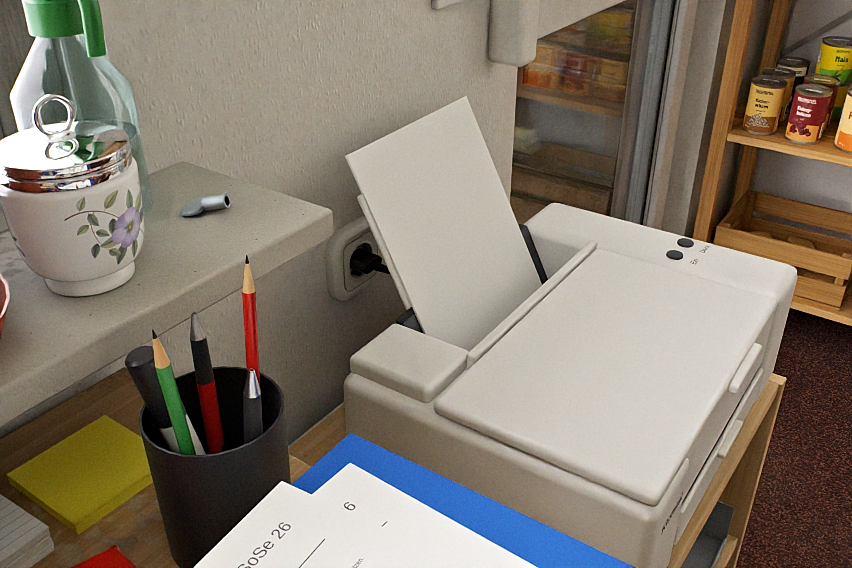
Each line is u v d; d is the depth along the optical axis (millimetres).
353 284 914
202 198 598
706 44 1811
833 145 1804
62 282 500
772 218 2258
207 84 684
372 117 878
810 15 2000
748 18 1741
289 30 742
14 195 459
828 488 1597
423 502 442
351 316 955
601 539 659
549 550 415
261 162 762
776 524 1519
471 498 445
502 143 1220
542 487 672
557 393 715
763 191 2242
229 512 467
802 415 1781
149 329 496
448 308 856
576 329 798
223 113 707
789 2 1979
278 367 872
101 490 547
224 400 521
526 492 685
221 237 569
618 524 642
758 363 872
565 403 703
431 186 865
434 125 884
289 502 437
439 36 935
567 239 966
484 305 899
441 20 929
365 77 849
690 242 944
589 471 639
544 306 833
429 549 411
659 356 761
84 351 462
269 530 421
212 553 408
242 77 713
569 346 774
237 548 411
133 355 456
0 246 557
